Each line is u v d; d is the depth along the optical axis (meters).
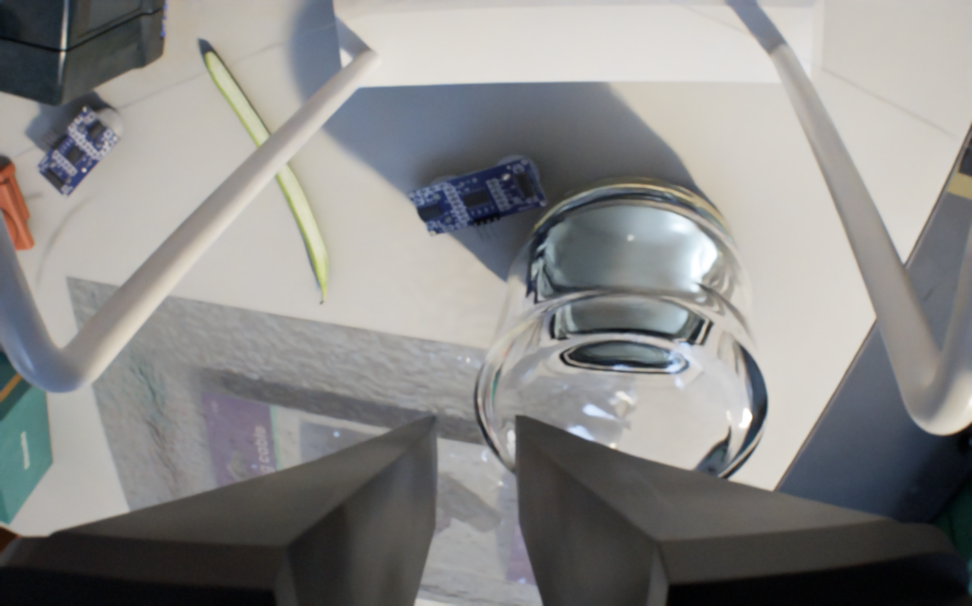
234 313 0.371
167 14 0.295
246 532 0.071
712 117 0.286
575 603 0.097
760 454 0.368
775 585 0.063
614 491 0.086
